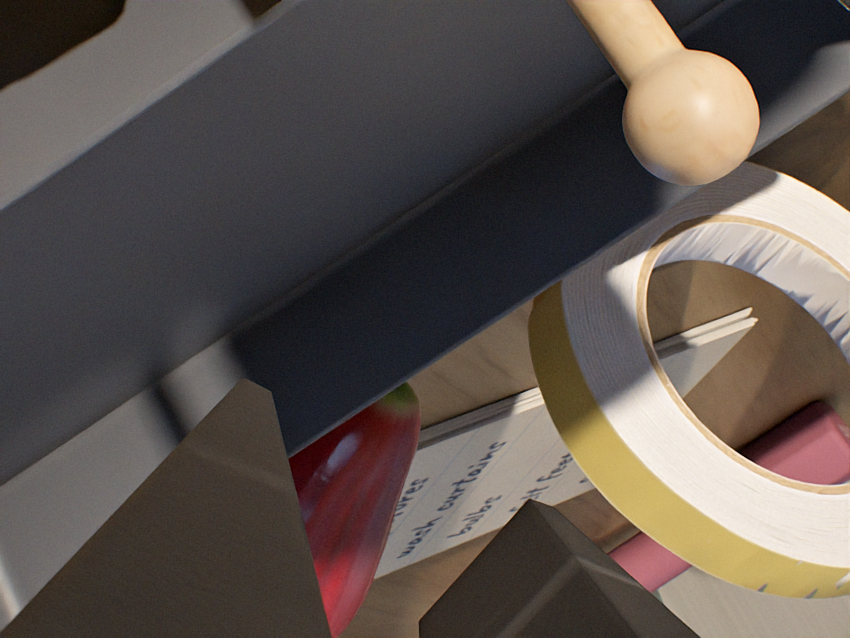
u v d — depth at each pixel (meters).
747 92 0.179
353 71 0.373
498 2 0.379
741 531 0.454
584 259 0.439
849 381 0.909
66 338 0.412
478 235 0.445
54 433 0.455
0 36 0.288
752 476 0.465
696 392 0.770
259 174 0.391
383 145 0.409
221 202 0.393
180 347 0.448
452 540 0.746
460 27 0.380
